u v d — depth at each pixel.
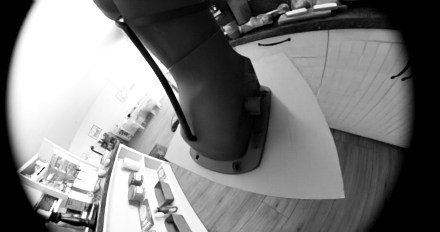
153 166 1.145
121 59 2.569
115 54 1.963
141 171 0.824
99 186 0.362
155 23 0.068
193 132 0.114
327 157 0.059
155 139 2.207
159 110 3.541
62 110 0.936
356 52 0.128
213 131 0.099
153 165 1.144
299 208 0.338
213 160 0.136
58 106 0.775
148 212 0.411
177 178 1.104
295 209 0.349
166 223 0.486
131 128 3.976
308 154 0.075
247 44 0.474
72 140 1.918
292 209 0.361
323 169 0.056
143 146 2.407
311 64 0.314
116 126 3.458
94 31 0.777
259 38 0.385
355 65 0.154
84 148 2.360
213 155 0.118
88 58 1.060
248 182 0.097
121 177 0.632
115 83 3.181
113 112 3.305
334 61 0.220
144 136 2.850
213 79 0.104
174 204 0.700
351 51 0.143
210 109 0.101
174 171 1.215
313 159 0.069
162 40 0.082
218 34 0.098
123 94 2.862
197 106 0.109
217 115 0.099
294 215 0.325
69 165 0.733
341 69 0.213
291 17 0.257
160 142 1.967
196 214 0.665
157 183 0.855
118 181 0.566
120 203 0.401
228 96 0.101
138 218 0.391
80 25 0.481
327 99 0.357
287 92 0.142
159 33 0.076
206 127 0.102
